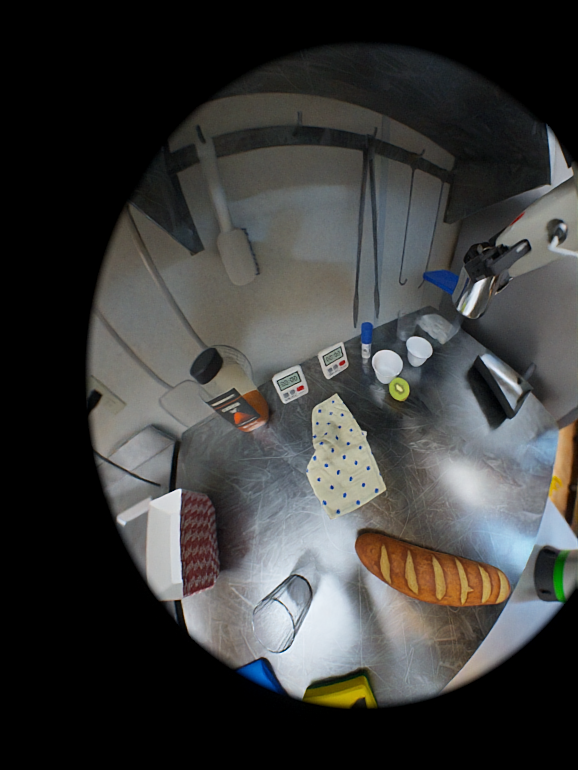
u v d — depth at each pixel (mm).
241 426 299
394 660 94
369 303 510
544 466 251
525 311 393
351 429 345
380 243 384
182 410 266
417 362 431
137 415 187
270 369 426
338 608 149
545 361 371
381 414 370
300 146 161
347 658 97
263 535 207
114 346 106
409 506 251
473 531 208
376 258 368
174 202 93
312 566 187
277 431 337
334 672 81
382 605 152
